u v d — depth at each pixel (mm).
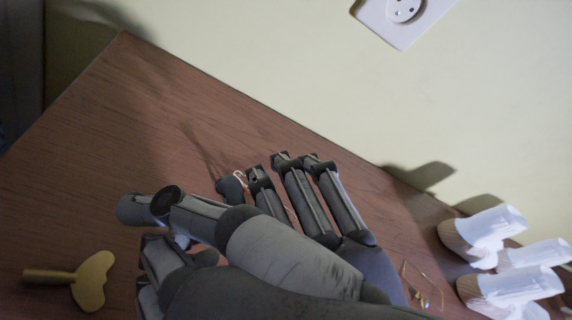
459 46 342
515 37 329
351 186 425
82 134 252
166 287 94
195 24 345
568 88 372
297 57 367
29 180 213
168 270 104
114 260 215
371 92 398
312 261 85
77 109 261
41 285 186
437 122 428
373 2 305
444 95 393
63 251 202
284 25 338
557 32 322
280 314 73
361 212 406
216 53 371
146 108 302
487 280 406
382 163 504
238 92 398
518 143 447
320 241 160
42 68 402
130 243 227
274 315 73
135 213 135
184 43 364
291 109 430
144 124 291
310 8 322
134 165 263
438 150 471
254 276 87
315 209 176
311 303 75
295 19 332
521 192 536
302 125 452
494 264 483
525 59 348
